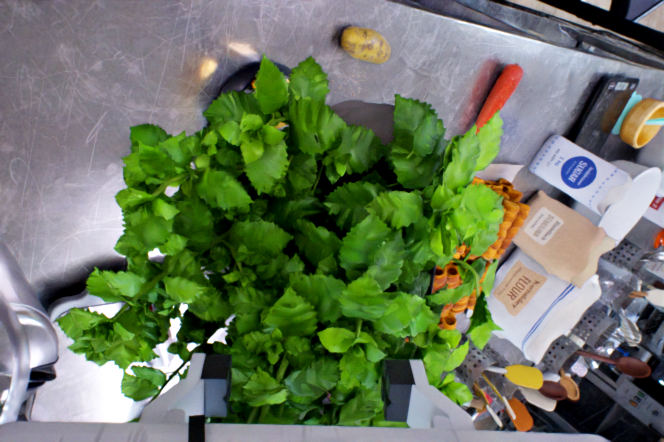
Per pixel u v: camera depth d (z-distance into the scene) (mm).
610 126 1632
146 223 258
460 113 1220
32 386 687
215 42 796
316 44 900
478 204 284
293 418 306
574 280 1582
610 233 1850
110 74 734
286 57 879
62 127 734
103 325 242
